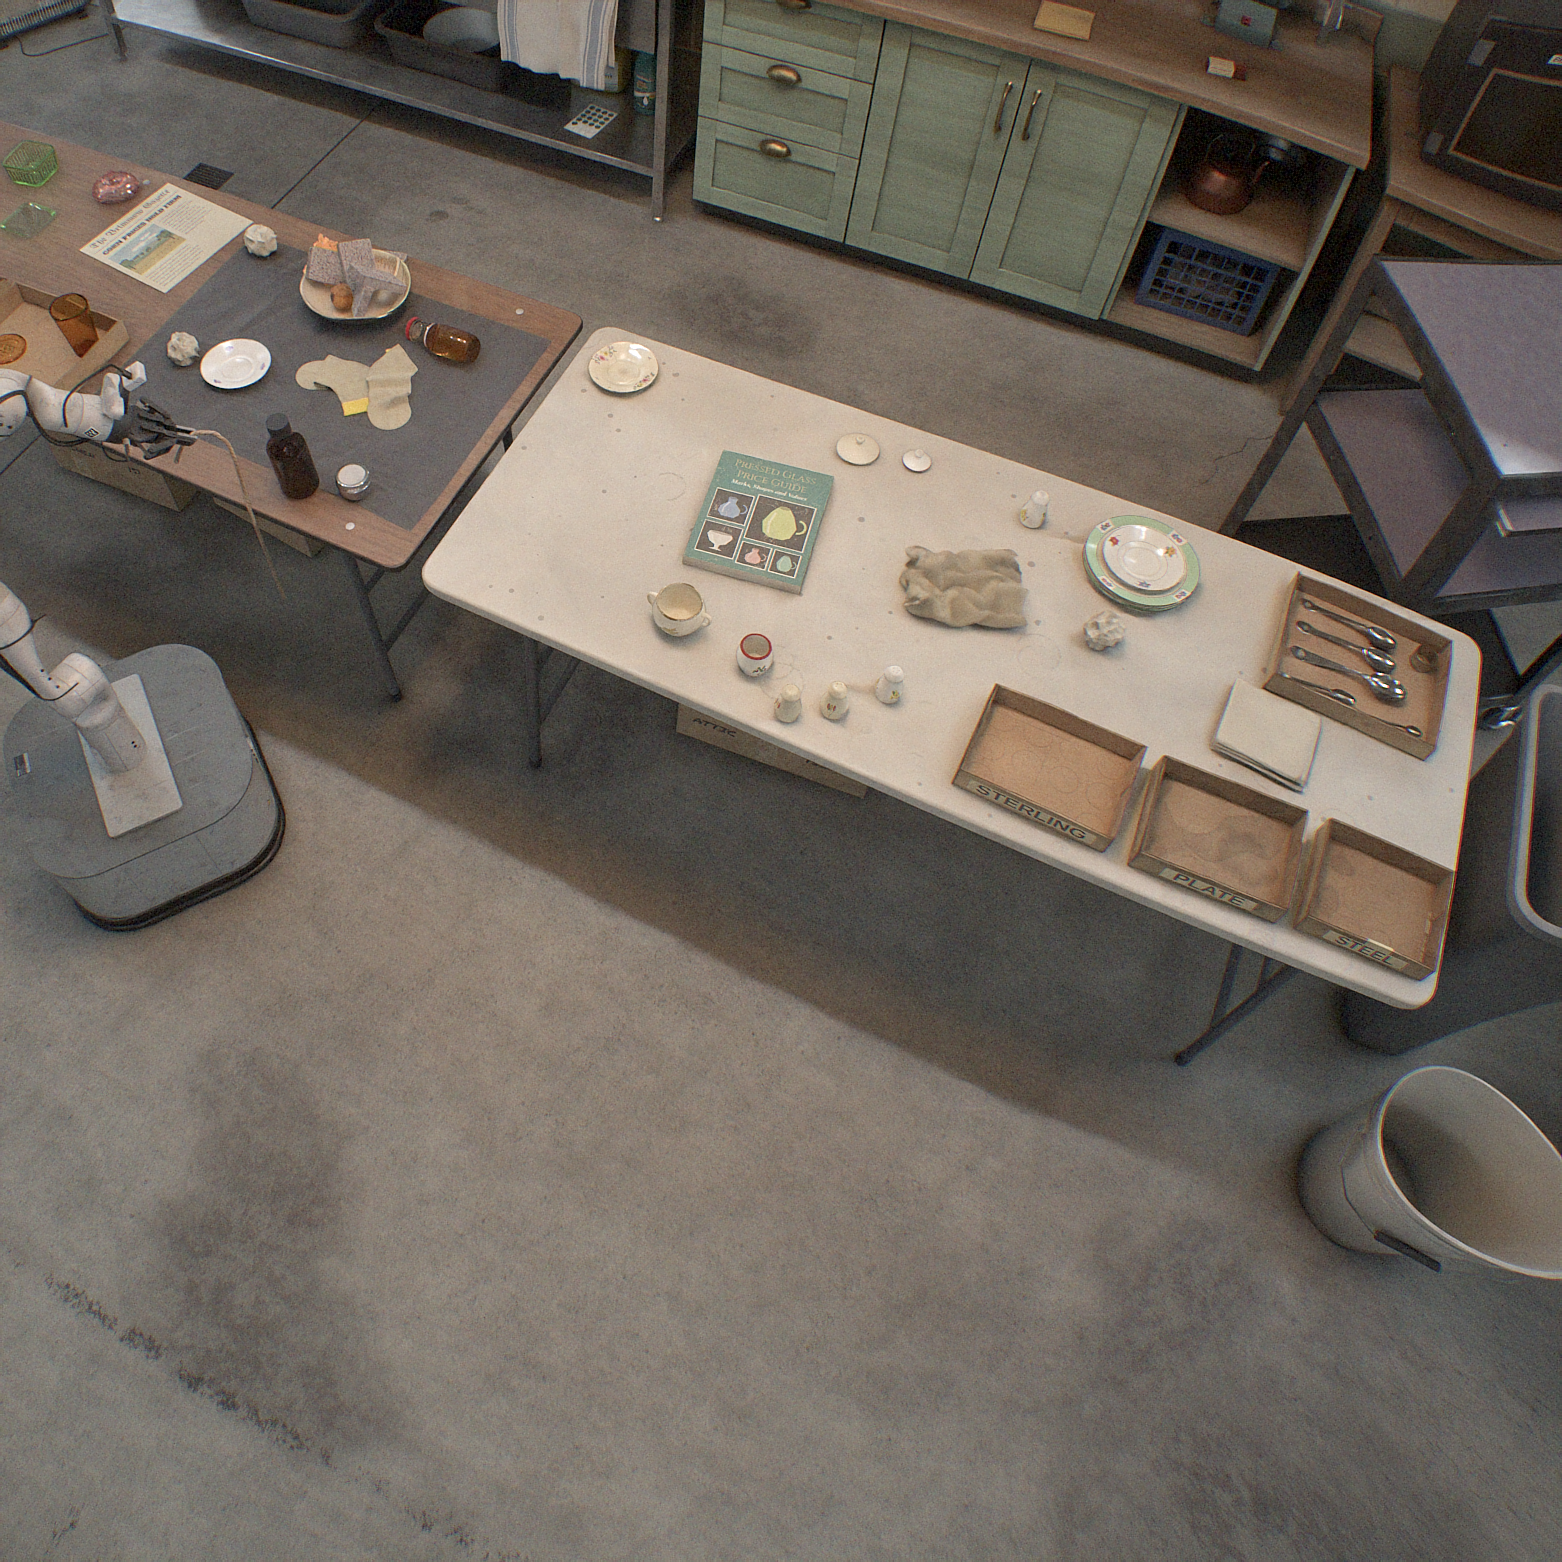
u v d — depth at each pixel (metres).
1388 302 2.183
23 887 2.688
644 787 2.775
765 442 2.402
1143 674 2.064
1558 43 2.373
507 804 2.763
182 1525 1.927
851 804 2.734
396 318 2.649
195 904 2.653
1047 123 3.105
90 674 2.276
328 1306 2.177
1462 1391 1.993
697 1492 1.950
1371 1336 2.023
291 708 2.931
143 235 2.842
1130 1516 1.887
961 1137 2.314
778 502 2.278
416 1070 2.434
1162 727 2.004
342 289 2.614
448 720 2.895
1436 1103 2.048
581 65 3.484
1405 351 3.091
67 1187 2.309
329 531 2.310
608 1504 1.944
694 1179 2.295
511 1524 1.927
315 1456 2.005
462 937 2.589
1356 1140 1.981
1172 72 2.843
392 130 4.289
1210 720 2.007
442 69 4.089
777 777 2.778
